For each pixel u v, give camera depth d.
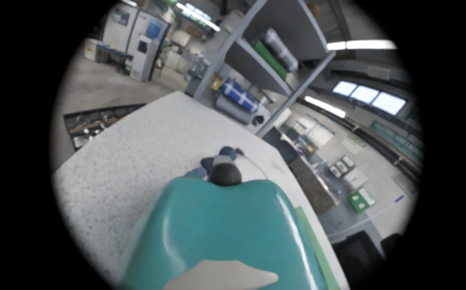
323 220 1.313
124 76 1.310
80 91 0.520
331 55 0.341
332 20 1.016
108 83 0.930
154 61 1.601
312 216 0.317
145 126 0.153
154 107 0.204
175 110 0.255
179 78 3.526
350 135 1.425
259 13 0.385
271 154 0.535
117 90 1.007
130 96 1.145
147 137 0.143
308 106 2.491
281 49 0.380
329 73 1.948
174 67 3.819
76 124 0.352
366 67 0.911
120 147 0.100
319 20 1.237
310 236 0.208
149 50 1.243
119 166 0.087
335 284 0.100
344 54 1.544
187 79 3.938
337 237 0.993
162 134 0.171
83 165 0.054
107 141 0.089
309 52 0.450
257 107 0.618
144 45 1.176
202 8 2.572
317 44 0.350
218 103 0.544
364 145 1.161
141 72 1.441
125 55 1.120
